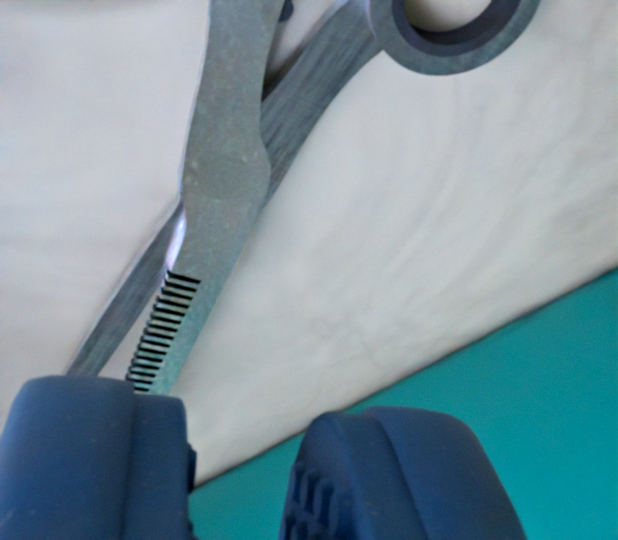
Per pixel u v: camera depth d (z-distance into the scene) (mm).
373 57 154
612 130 181
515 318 211
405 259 192
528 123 175
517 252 197
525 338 202
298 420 219
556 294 209
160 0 144
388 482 55
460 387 202
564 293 209
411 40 151
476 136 175
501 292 205
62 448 51
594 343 192
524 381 195
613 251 204
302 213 178
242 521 208
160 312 174
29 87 149
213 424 213
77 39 145
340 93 162
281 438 222
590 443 178
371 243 187
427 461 56
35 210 164
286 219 178
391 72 161
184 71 153
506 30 154
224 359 200
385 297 198
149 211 170
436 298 201
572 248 200
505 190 185
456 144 175
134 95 154
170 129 159
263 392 209
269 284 188
